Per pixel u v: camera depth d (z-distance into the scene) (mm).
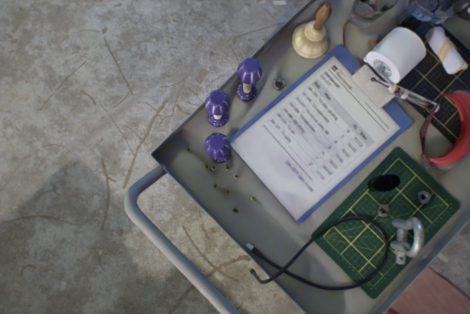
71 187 1606
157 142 1631
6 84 1652
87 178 1610
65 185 1606
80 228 1587
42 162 1616
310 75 873
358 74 866
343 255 830
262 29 1691
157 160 837
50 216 1591
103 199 1601
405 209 842
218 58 1674
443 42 851
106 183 1609
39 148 1622
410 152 860
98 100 1648
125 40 1679
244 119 864
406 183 849
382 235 830
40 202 1597
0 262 1569
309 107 865
